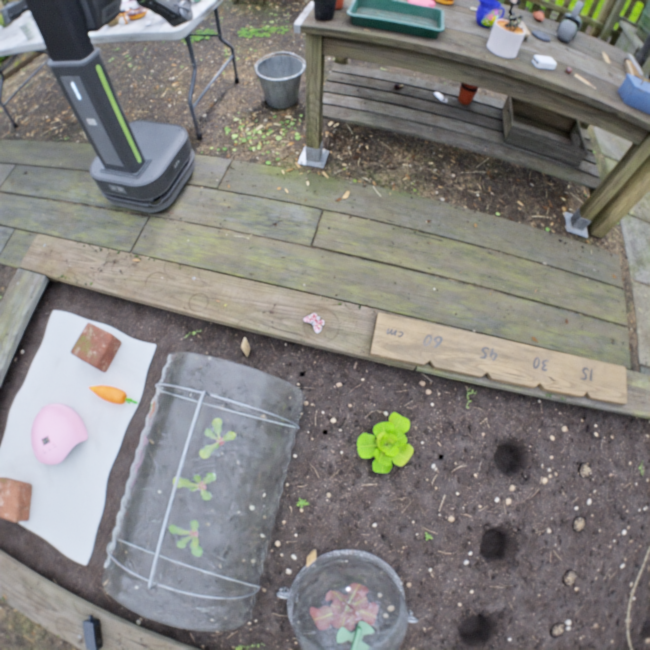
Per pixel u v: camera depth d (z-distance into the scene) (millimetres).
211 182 1950
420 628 731
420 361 914
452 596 762
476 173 2047
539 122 1877
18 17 1086
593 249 1870
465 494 868
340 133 2133
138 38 1428
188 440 683
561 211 1971
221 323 978
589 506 846
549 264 1812
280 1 2924
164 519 621
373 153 2072
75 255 1032
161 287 996
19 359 965
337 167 2016
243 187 1940
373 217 1880
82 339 931
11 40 1506
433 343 933
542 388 898
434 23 1344
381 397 965
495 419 944
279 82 2001
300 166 2014
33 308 979
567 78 1246
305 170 2004
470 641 738
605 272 1811
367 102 1879
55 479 836
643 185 1481
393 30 1284
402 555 807
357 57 1411
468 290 1732
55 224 1833
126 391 945
